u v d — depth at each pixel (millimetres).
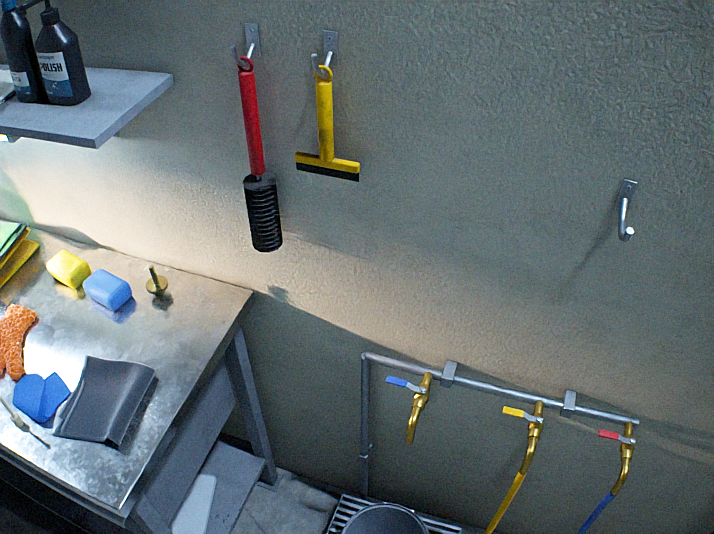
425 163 925
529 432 1110
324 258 1152
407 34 787
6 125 876
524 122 816
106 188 1242
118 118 863
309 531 1753
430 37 779
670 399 1082
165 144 1090
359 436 1581
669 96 703
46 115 888
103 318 1230
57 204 1354
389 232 1049
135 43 948
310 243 1137
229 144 1037
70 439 1010
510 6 708
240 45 888
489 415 1317
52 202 1356
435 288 1103
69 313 1239
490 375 1219
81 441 1009
